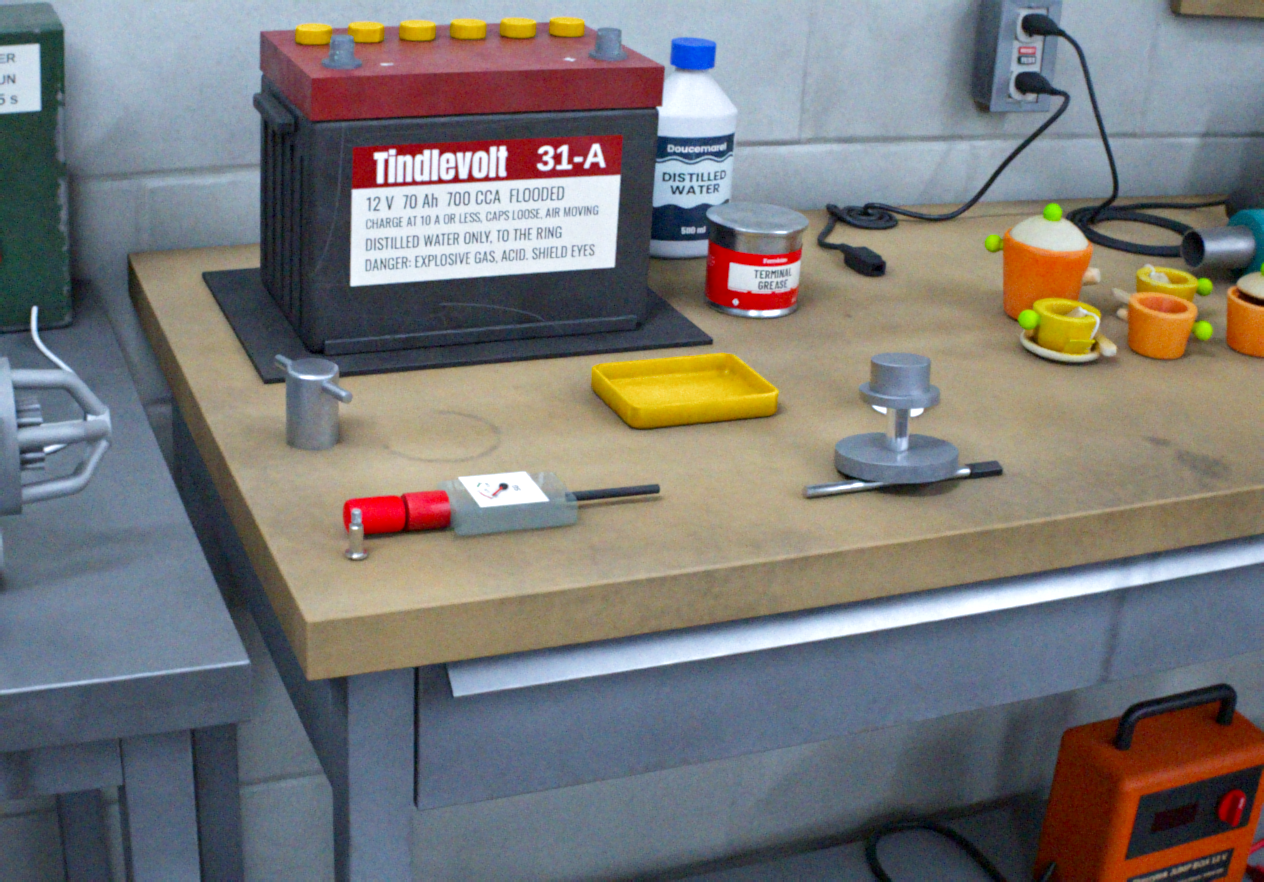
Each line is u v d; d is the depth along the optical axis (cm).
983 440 124.2
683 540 107.4
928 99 175.4
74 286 148.1
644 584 103.2
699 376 130.9
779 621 110.3
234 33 147.4
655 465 117.1
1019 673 121.8
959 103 177.0
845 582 108.8
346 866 107.7
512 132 128.9
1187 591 125.3
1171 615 125.6
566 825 193.1
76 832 161.9
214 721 96.0
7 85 129.6
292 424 115.6
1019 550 113.3
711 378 130.8
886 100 173.7
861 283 154.2
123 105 146.2
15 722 91.5
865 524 110.9
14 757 95.5
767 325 142.9
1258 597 128.7
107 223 149.5
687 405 122.5
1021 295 146.1
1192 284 148.4
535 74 127.8
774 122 170.0
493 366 131.2
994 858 197.7
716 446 120.4
